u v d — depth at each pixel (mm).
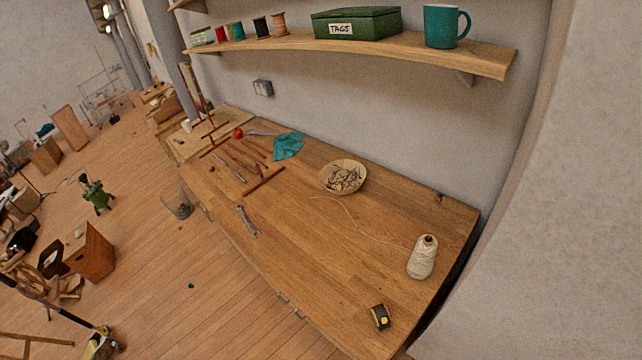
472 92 619
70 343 1202
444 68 642
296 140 1384
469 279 407
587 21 109
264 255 858
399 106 855
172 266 1823
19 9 4418
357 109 1020
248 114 1787
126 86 9142
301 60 1076
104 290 1659
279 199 1062
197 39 1329
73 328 1343
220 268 1765
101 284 1712
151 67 4234
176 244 2006
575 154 171
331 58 944
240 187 1167
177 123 2183
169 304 1547
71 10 5878
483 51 435
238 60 1481
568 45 131
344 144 1226
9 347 1121
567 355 277
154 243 2048
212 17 1387
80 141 4897
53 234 2408
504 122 589
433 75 684
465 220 808
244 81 1590
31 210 3048
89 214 2606
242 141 1468
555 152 189
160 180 2854
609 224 163
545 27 366
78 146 4859
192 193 2526
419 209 892
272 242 897
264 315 1443
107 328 1256
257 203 1066
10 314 1401
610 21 96
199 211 2291
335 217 939
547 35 341
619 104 118
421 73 710
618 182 142
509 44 458
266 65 1295
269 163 1270
